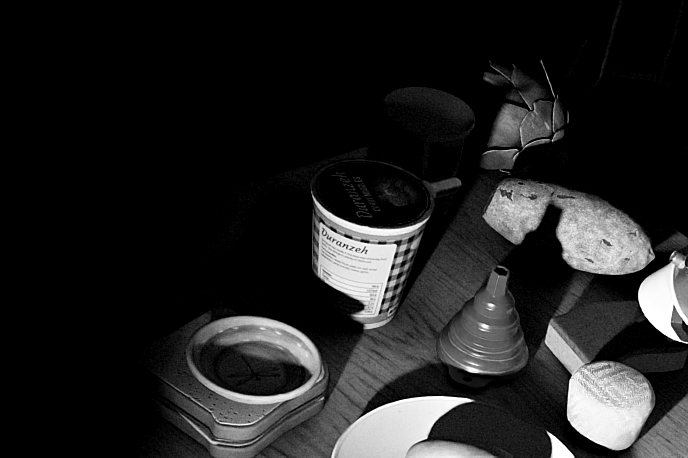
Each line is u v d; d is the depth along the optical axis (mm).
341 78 3618
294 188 1555
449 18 3920
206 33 3635
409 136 1495
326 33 3746
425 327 1444
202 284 1422
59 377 1300
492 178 1640
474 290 1499
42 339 1328
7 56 3402
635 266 1525
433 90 1549
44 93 3333
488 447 1281
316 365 1289
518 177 1528
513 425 1348
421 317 1453
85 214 3073
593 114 3736
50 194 3095
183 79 3480
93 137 3258
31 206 3056
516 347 1412
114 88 3400
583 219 1510
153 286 1406
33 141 3206
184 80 3478
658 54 3402
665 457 1385
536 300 1508
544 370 1436
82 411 1278
